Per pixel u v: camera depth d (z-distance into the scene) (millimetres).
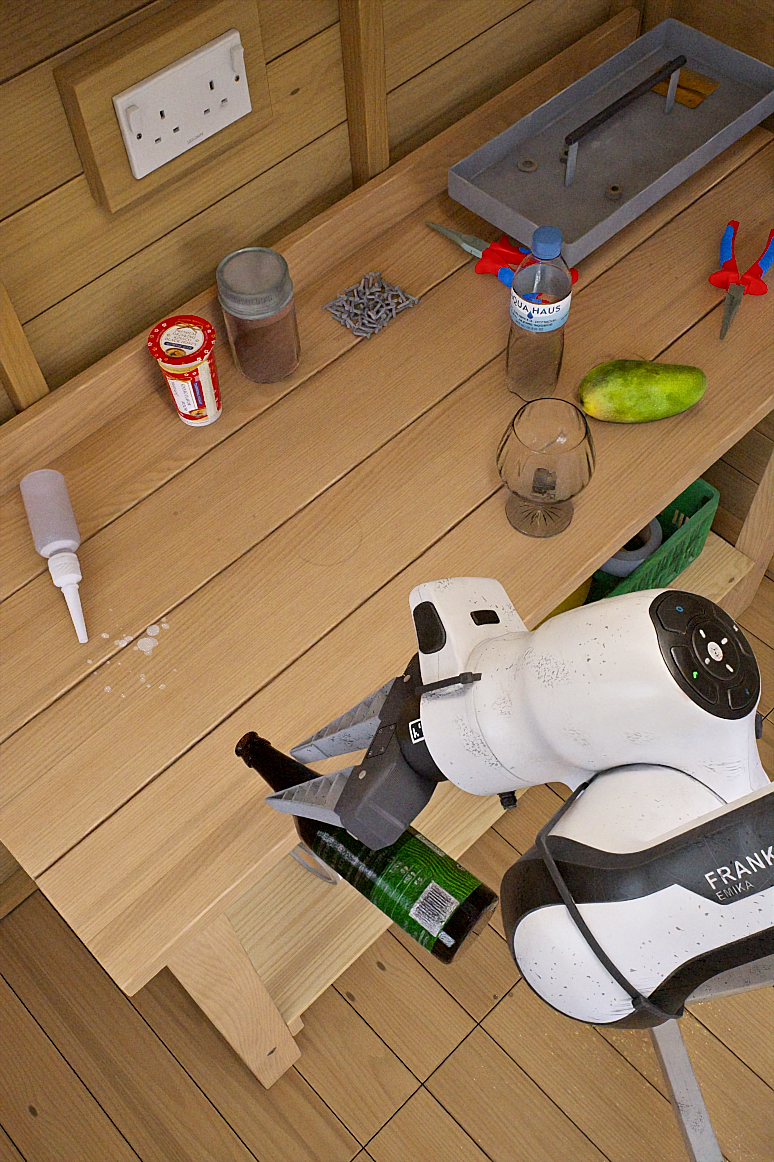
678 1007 533
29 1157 1659
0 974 1801
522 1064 1699
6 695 1091
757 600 2108
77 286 1191
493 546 1161
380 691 795
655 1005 530
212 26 1071
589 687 570
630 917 514
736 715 555
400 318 1337
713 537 1924
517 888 556
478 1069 1697
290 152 1295
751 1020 1719
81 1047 1736
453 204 1439
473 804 1688
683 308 1327
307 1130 1663
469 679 622
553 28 1505
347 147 1359
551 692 587
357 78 1266
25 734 1069
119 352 1229
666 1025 1588
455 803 1690
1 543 1187
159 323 1193
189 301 1267
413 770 701
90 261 1184
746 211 1410
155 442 1251
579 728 582
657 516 1917
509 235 1405
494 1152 1638
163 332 1186
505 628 685
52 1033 1749
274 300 1186
